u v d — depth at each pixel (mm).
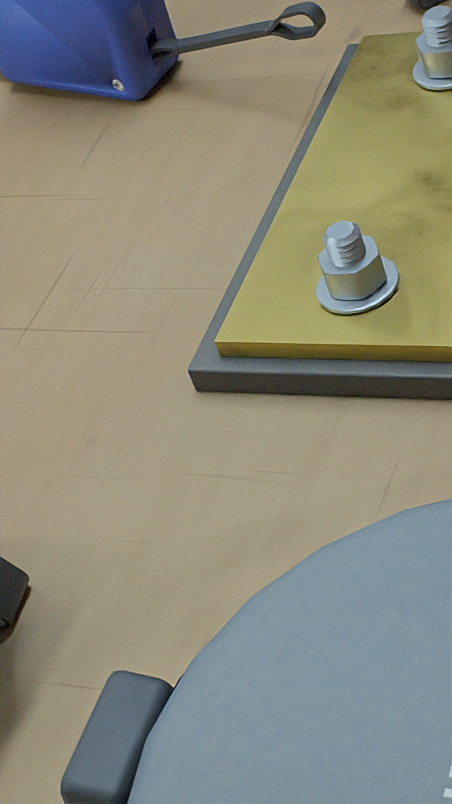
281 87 500
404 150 434
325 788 171
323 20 468
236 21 537
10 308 461
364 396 389
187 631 354
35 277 468
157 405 411
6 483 407
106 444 407
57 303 455
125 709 195
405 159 431
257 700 183
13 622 372
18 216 493
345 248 386
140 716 194
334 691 180
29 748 345
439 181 420
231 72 515
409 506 361
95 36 504
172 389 414
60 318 450
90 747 192
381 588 189
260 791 174
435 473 366
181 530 377
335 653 184
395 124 444
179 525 378
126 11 498
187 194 474
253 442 391
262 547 365
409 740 171
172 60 523
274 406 398
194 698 188
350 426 385
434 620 182
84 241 473
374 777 169
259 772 176
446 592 185
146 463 397
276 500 375
